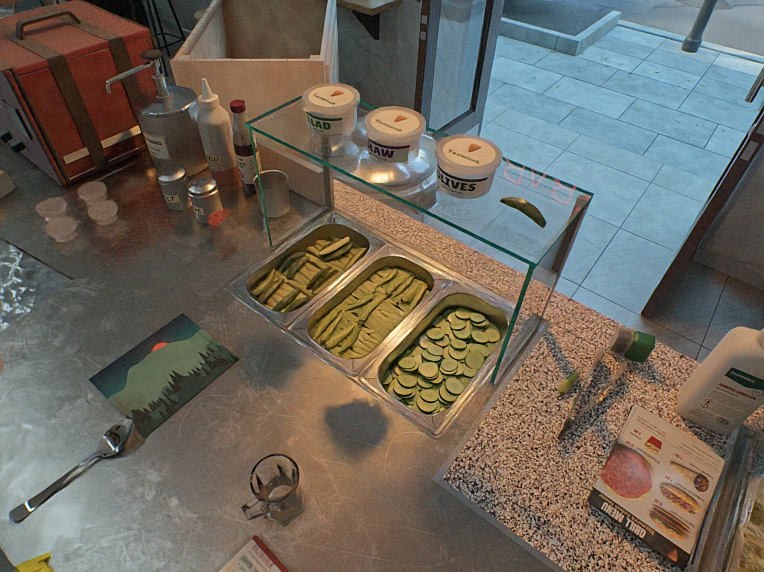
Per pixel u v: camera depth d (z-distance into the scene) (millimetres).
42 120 1136
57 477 737
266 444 784
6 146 1281
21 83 1064
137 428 795
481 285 1043
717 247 2338
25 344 908
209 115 1142
